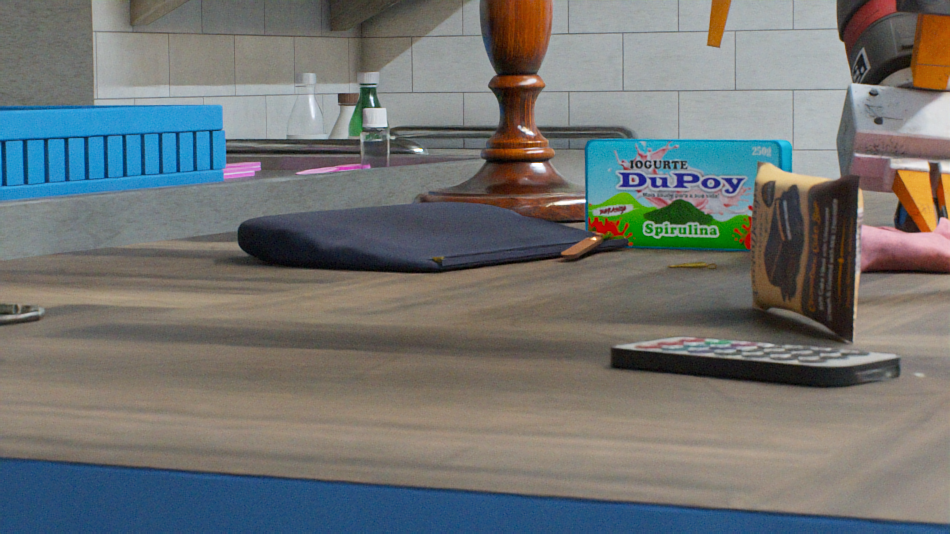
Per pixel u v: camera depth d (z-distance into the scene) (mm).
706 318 1179
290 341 1095
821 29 3863
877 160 1542
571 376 957
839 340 1076
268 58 3915
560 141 4072
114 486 750
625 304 1255
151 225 2264
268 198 2469
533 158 2002
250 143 3322
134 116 2370
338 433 810
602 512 680
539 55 2007
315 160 3245
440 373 971
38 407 882
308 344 1082
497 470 730
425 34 4165
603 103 4034
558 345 1067
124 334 1132
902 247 1430
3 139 2164
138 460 756
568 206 1950
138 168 2383
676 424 822
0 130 2159
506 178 1994
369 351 1051
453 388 924
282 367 996
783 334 1103
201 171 2496
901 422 822
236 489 731
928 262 1427
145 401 895
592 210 1677
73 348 1075
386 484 710
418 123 4184
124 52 3521
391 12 4190
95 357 1039
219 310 1245
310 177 2552
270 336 1117
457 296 1311
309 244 1512
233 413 861
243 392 918
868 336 1091
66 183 2261
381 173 2706
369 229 1538
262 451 772
